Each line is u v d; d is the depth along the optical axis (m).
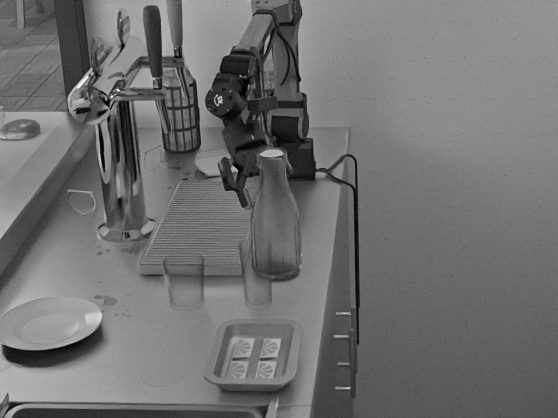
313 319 1.939
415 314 3.017
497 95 2.764
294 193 2.439
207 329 1.916
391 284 2.986
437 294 2.990
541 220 2.890
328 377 2.179
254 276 2.090
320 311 1.964
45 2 7.851
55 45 6.844
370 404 3.137
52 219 2.342
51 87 6.083
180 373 1.791
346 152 2.677
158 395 1.735
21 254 2.195
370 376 3.101
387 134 2.820
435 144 2.823
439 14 2.693
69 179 2.539
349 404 2.971
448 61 2.737
